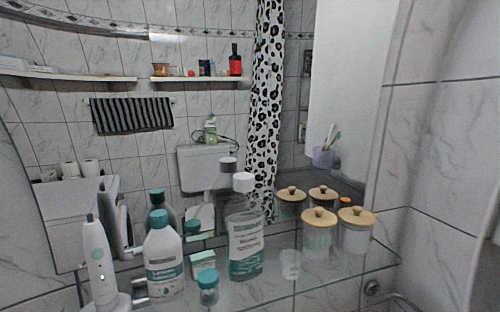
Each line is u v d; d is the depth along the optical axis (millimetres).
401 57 543
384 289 771
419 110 604
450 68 575
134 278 484
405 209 696
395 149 618
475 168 556
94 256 374
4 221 399
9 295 434
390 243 719
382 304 789
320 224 492
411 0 510
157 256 414
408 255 720
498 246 592
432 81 591
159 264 419
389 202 668
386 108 571
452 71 573
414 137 626
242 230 447
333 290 699
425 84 586
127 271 483
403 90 571
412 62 556
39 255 426
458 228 600
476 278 607
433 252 657
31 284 437
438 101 598
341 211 564
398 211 690
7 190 388
